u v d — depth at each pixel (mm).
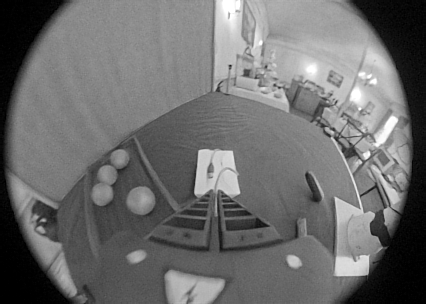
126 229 167
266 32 2431
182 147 394
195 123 520
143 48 297
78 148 225
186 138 433
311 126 585
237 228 62
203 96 867
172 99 628
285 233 169
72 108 162
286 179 285
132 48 257
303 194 237
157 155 363
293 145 410
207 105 701
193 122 528
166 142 415
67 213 124
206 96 867
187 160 349
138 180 275
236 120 550
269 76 1086
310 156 356
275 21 1477
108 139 360
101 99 262
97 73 198
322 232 133
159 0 158
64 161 169
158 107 560
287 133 482
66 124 156
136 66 326
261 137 446
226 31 829
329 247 90
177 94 646
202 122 527
